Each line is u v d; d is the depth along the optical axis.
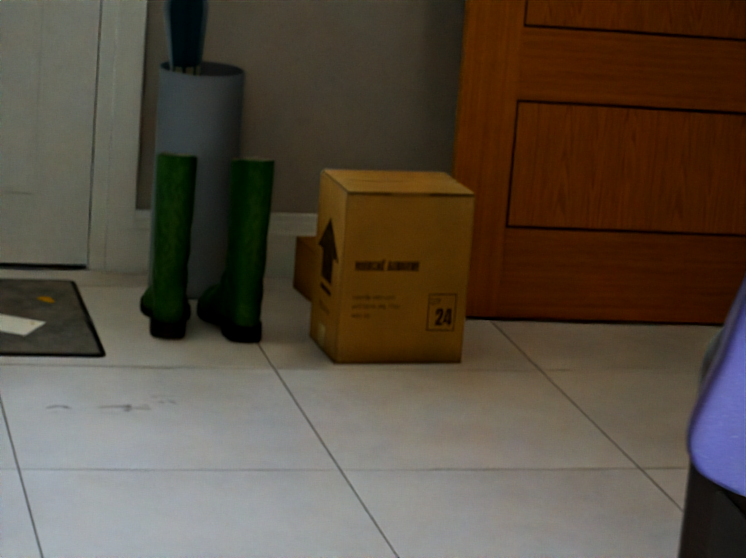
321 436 4.212
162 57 5.138
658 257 5.163
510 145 5.017
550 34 4.975
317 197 5.315
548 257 5.102
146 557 3.552
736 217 5.184
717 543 0.638
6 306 4.838
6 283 5.016
